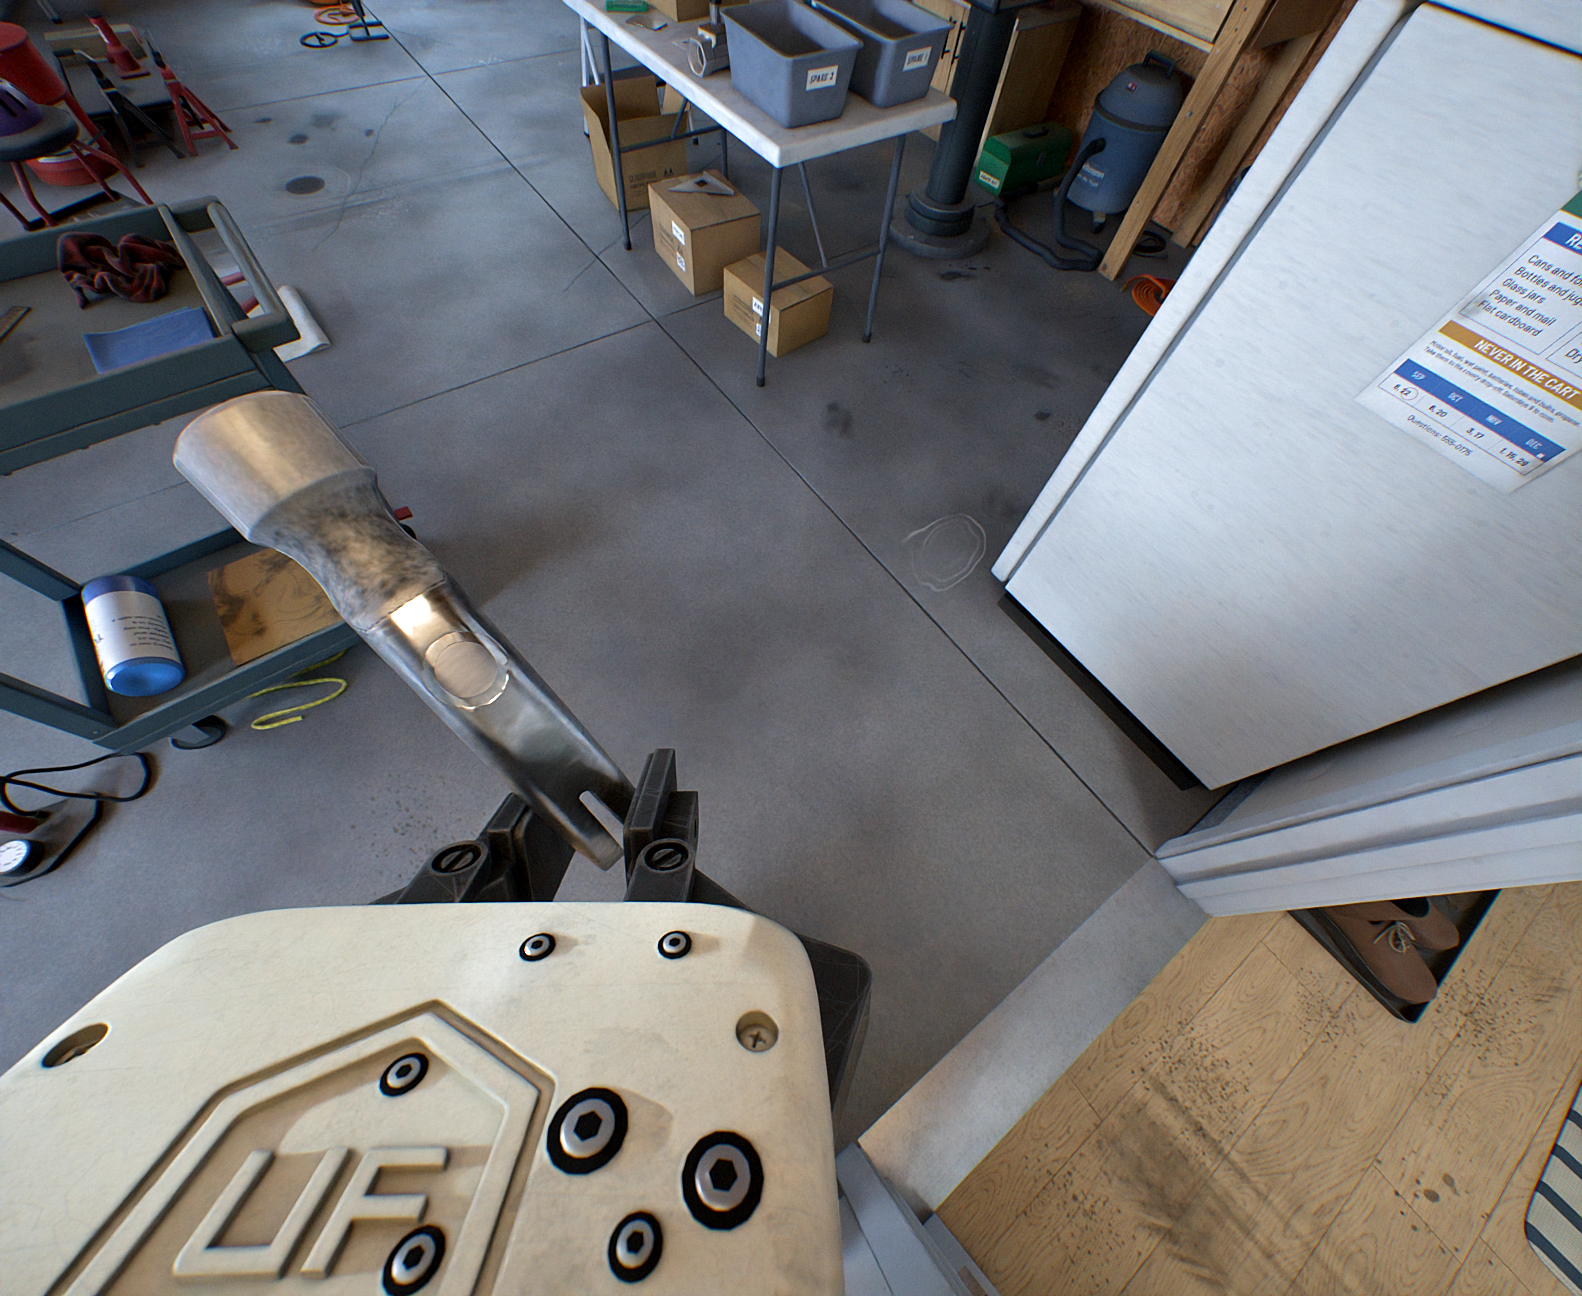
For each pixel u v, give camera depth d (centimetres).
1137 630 134.4
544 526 175.7
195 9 334.2
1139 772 149.8
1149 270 262.7
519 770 12.3
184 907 123.2
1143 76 235.9
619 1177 5.8
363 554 11.5
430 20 346.1
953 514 187.4
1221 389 97.6
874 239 261.5
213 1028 7.1
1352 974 129.3
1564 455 71.0
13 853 121.6
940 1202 107.9
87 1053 6.9
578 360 211.8
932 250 253.7
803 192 277.3
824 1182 6.1
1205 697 128.3
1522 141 63.3
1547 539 75.7
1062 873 136.9
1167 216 276.8
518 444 190.7
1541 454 72.5
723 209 220.7
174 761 137.1
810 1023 7.6
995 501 191.1
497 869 12.8
